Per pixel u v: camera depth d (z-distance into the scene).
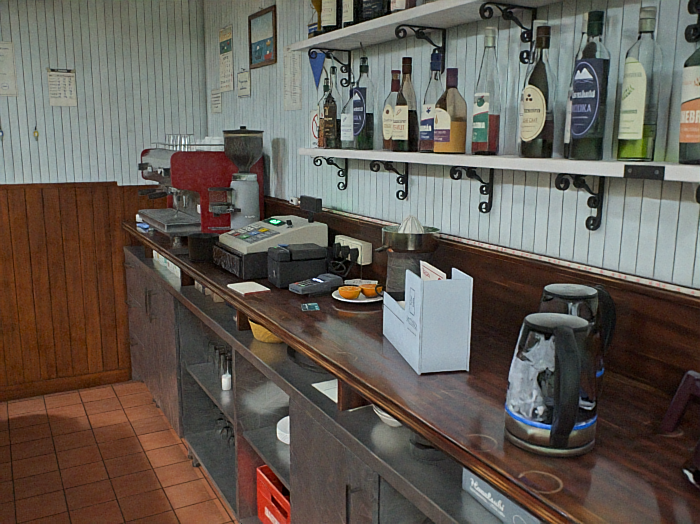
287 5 3.010
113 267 4.122
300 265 2.348
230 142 3.044
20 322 3.915
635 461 1.114
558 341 1.074
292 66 3.015
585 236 1.601
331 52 2.604
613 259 1.533
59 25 3.749
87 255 4.035
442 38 2.015
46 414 3.762
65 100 3.828
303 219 2.758
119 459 3.248
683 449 1.158
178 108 4.153
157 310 3.385
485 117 1.723
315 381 1.884
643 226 1.455
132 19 3.931
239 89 3.642
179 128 4.175
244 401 2.410
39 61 3.732
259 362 2.069
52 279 3.961
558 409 1.061
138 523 2.715
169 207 3.840
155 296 3.399
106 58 3.898
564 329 1.095
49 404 3.902
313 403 1.730
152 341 3.570
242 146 3.035
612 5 1.477
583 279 1.577
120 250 4.125
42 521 2.724
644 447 1.165
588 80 1.374
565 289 1.371
